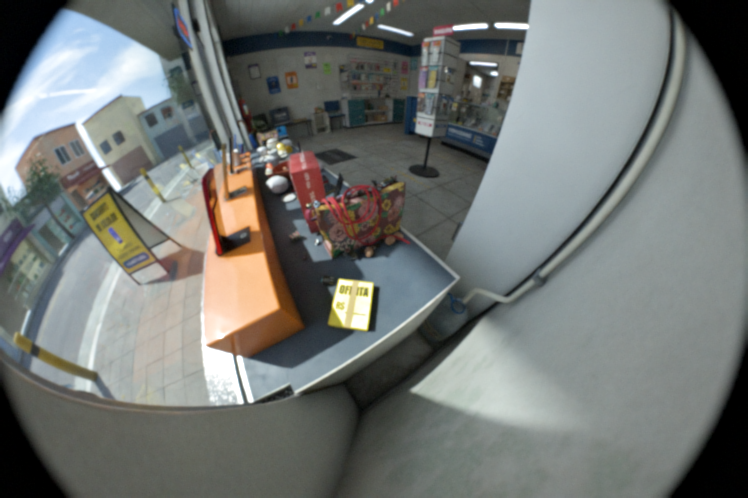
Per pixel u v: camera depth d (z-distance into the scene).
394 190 0.381
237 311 0.208
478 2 0.936
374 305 0.330
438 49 0.922
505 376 0.148
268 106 3.035
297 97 3.249
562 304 0.151
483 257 0.512
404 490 0.075
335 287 0.359
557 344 0.109
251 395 0.209
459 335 0.655
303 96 3.305
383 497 0.075
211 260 0.274
